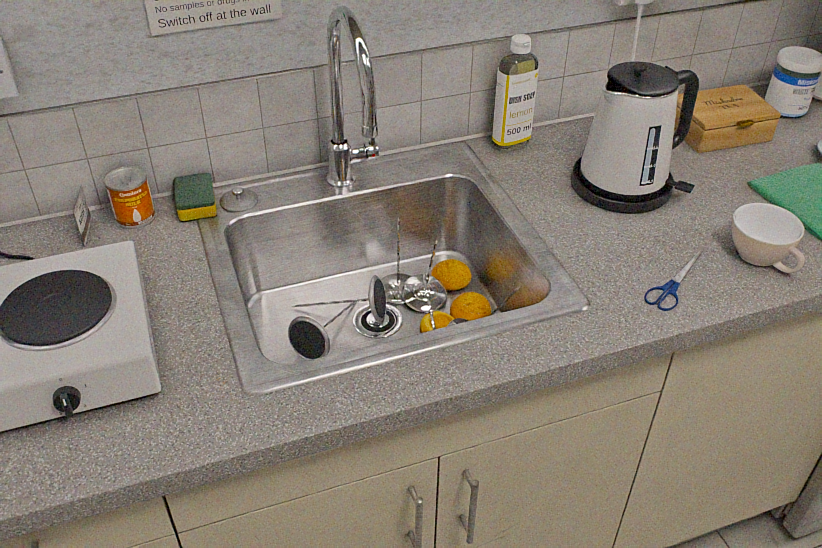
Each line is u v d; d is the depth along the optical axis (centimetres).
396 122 153.9
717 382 141.1
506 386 113.7
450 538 142.7
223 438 105.3
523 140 157.7
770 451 165.7
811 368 149.8
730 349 135.8
